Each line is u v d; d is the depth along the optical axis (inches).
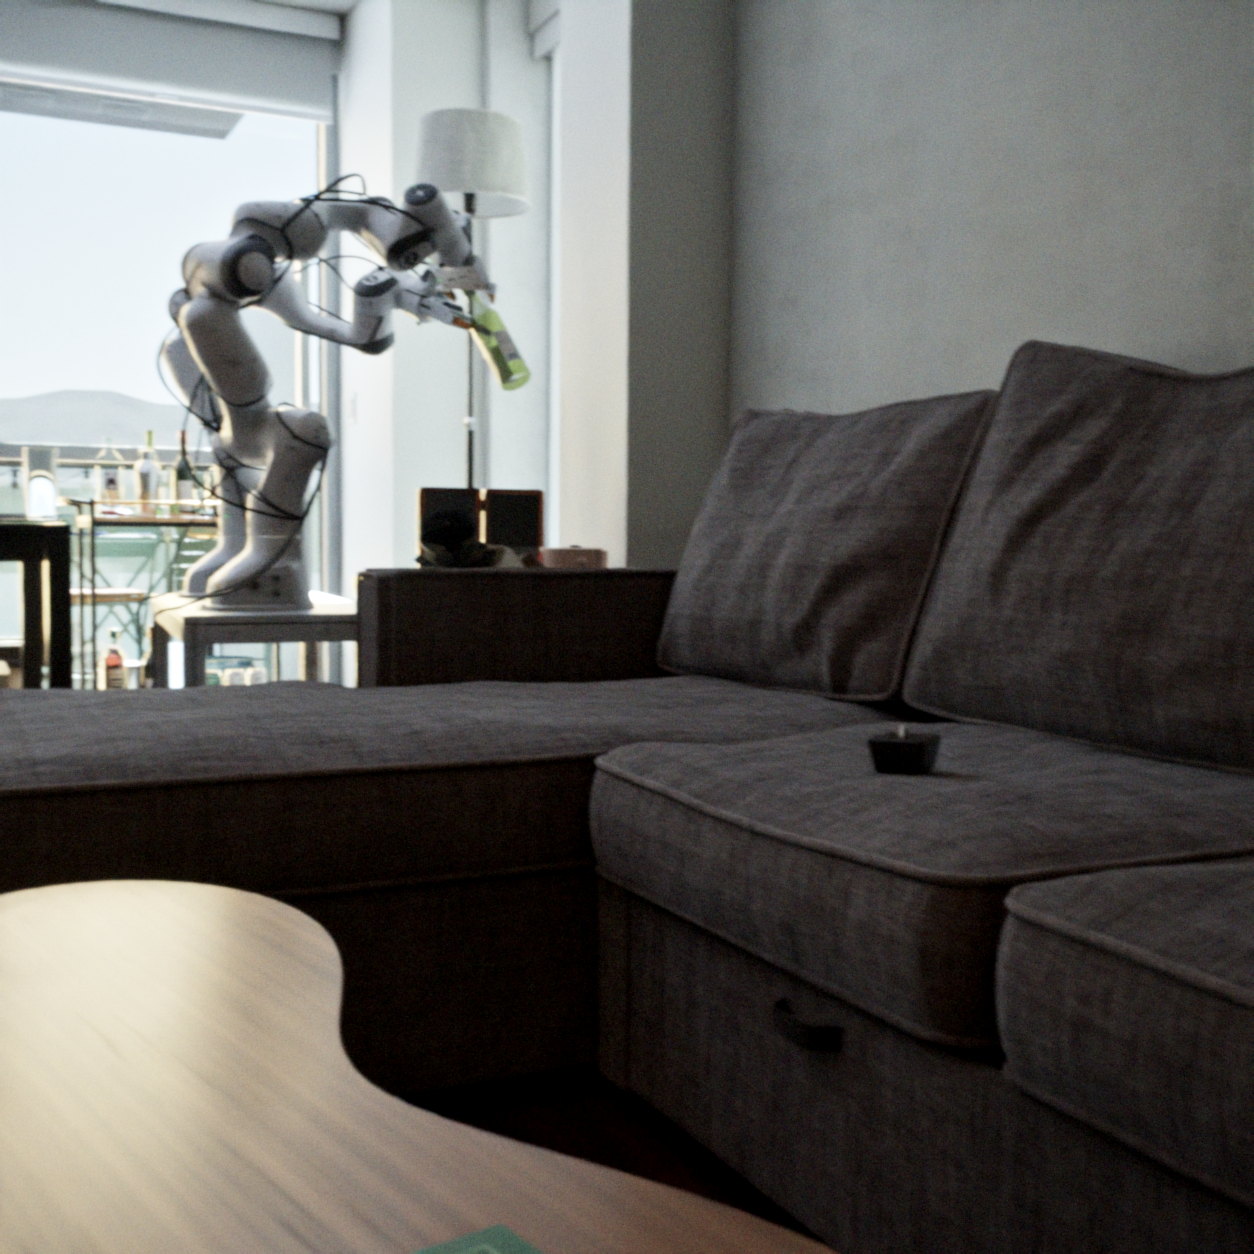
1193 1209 39.54
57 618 119.93
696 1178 67.10
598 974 75.63
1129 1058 39.65
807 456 99.17
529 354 194.07
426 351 190.66
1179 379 74.04
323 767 68.84
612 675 108.76
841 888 52.31
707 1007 63.85
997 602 73.61
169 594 135.77
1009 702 73.80
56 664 120.11
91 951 46.78
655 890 66.20
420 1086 71.65
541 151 193.15
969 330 97.39
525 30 191.19
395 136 187.21
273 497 109.25
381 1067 70.72
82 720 76.34
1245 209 77.17
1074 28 88.18
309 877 68.27
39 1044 38.33
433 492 123.06
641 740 76.72
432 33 188.57
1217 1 78.61
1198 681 62.07
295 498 109.94
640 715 81.73
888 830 53.41
